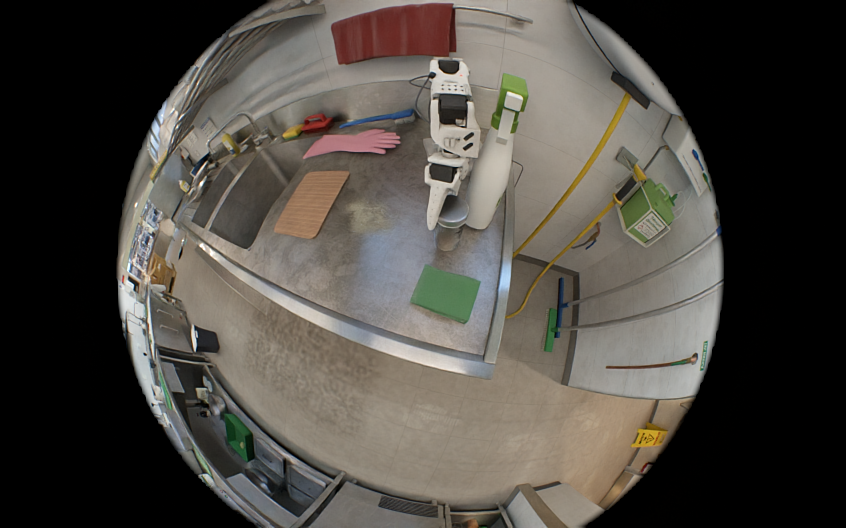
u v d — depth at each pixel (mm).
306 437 862
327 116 556
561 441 733
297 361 1091
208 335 990
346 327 294
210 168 712
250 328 1179
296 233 378
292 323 1194
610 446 502
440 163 215
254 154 609
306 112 529
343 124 535
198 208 574
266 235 392
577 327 801
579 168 486
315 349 1125
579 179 418
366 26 186
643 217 326
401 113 474
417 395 1006
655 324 328
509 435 843
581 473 472
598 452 534
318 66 341
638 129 173
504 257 323
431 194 237
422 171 424
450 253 344
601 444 571
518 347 1069
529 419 870
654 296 374
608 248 765
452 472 761
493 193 255
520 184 701
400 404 987
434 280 309
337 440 875
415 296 298
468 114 173
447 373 1048
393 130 508
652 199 266
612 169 390
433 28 192
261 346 1124
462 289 298
